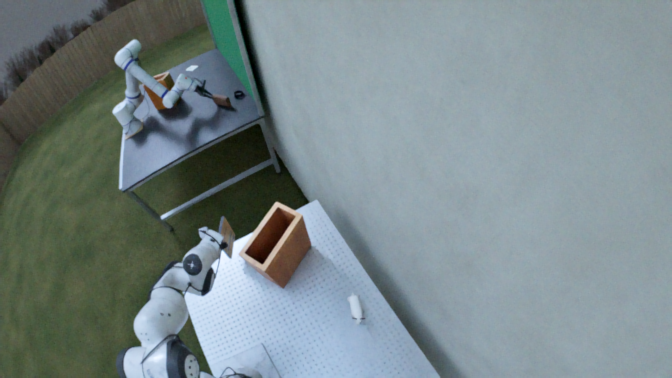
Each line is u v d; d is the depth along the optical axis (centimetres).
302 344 97.9
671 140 8.7
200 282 72.5
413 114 51.9
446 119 43.9
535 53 22.2
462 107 38.9
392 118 59.7
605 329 21.5
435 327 95.1
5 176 308.1
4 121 305.1
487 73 30.8
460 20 29.5
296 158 186.8
